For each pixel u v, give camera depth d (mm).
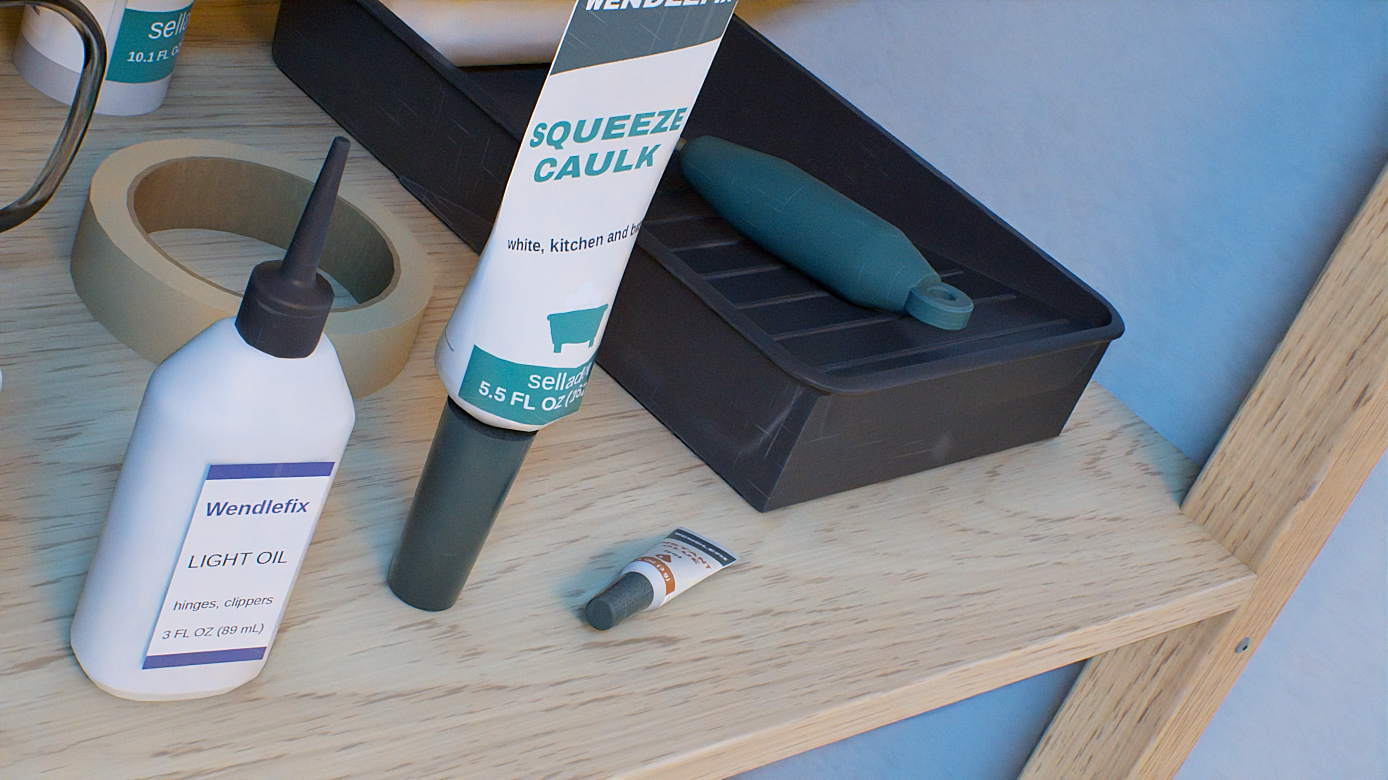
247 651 526
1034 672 695
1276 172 808
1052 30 865
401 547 584
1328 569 812
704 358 689
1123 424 828
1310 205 800
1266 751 838
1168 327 845
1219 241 827
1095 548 745
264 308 480
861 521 705
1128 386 860
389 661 567
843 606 662
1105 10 848
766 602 649
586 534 644
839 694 626
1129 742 815
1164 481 803
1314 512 765
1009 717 917
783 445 675
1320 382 747
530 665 586
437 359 555
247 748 523
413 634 579
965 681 665
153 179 674
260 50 817
